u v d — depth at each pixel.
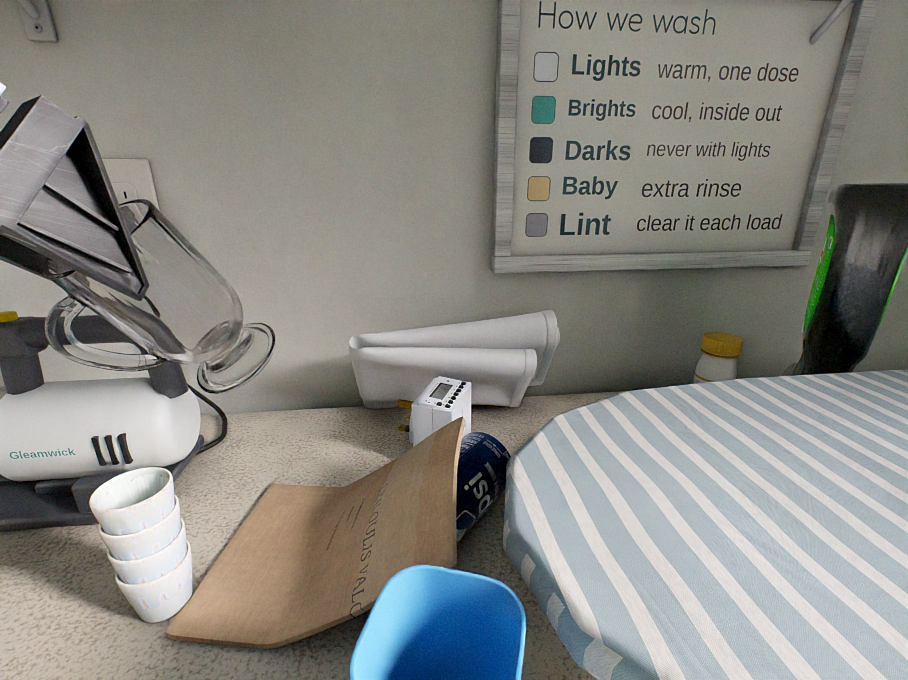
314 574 0.302
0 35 0.411
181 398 0.401
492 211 0.519
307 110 0.461
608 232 0.534
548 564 0.192
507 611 0.194
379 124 0.474
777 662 0.151
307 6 0.432
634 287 0.573
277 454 0.463
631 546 0.200
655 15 0.462
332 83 0.456
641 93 0.486
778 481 0.245
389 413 0.547
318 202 0.493
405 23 0.446
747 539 0.204
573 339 0.588
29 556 0.336
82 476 0.384
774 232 0.561
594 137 0.496
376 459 0.454
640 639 0.159
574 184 0.510
